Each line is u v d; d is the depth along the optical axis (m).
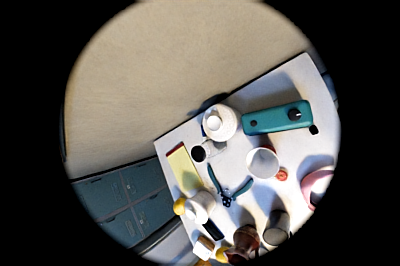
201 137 0.518
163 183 1.763
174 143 0.618
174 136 0.613
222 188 0.483
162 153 0.684
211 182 0.511
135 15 0.100
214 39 0.172
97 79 0.155
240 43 0.199
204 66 0.230
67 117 0.193
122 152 0.713
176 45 0.159
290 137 0.336
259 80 0.369
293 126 0.270
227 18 0.142
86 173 0.983
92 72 0.140
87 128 0.269
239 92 0.409
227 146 0.454
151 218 1.436
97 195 1.124
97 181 1.180
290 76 0.319
